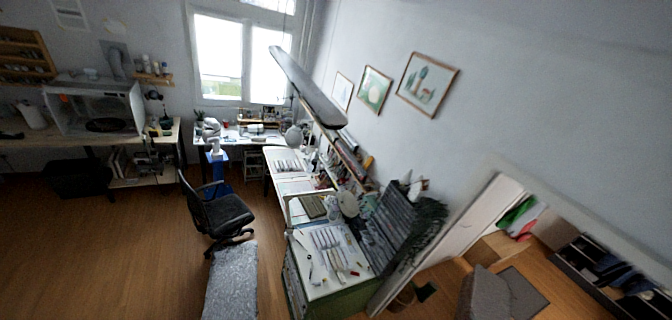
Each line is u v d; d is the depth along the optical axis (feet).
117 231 7.930
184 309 6.652
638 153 2.588
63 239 7.315
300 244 6.550
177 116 9.612
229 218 7.640
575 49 2.742
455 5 3.240
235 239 8.790
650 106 2.496
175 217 8.896
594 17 1.715
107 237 7.693
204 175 10.064
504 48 3.693
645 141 2.541
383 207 5.972
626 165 2.670
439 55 4.746
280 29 8.951
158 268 7.333
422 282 9.336
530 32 3.114
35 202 8.019
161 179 9.139
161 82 8.599
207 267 7.728
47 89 6.455
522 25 3.147
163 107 9.191
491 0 2.223
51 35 6.804
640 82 2.544
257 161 11.187
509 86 3.667
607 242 2.809
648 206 2.552
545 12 2.032
